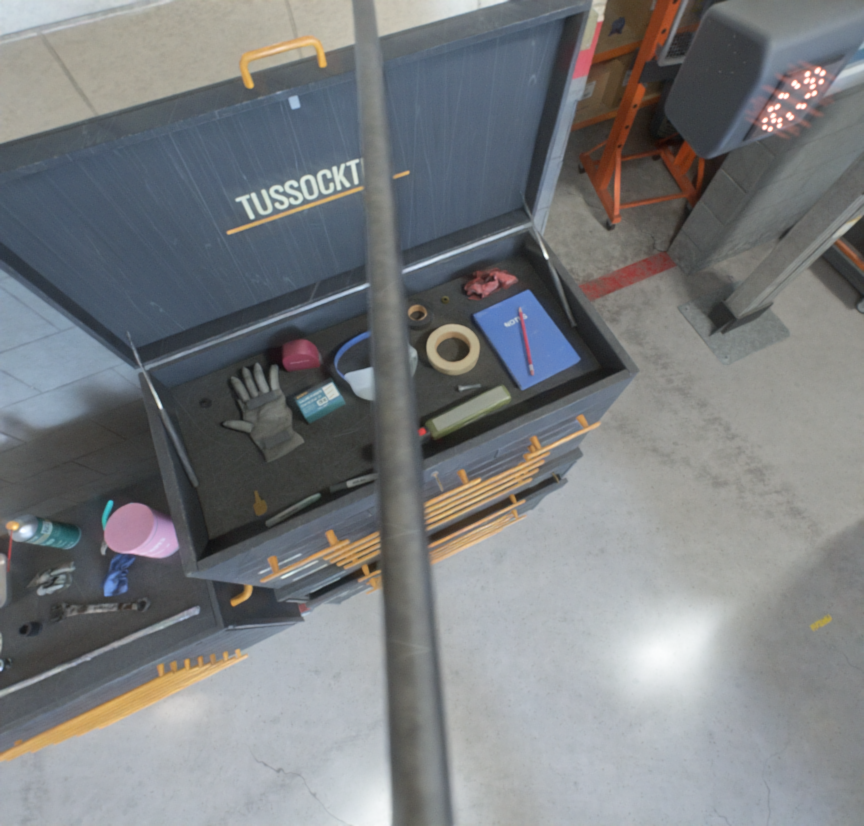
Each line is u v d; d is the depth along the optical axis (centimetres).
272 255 87.6
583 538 219.9
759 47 70.0
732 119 78.2
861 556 215.7
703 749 186.7
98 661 117.5
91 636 119.8
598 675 197.3
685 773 183.6
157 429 87.7
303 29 90.1
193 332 94.2
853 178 177.6
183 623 120.8
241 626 130.9
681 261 279.1
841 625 204.3
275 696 195.1
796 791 181.1
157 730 190.6
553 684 196.1
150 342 93.3
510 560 216.1
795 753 185.9
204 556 81.9
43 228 65.4
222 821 178.7
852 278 260.2
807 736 188.2
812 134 205.0
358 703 193.9
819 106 188.9
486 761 185.6
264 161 71.0
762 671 197.4
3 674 116.5
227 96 59.0
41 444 158.6
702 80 80.2
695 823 177.4
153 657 118.1
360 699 194.4
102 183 63.7
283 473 91.4
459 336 102.6
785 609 207.0
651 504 226.1
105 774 184.8
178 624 120.8
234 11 83.3
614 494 228.1
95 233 69.3
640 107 331.7
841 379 252.3
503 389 94.7
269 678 197.7
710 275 280.9
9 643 119.3
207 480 91.0
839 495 227.1
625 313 270.4
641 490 228.8
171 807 180.5
